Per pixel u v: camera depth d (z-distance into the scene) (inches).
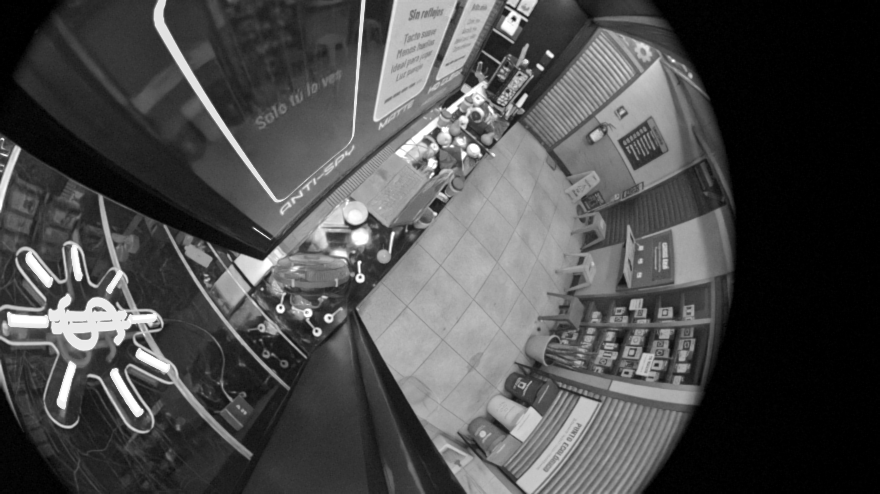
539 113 81.91
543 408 43.12
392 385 13.44
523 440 40.16
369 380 11.13
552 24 23.74
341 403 9.16
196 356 12.12
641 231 39.39
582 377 39.05
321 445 6.47
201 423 7.51
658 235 26.72
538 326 71.88
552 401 43.58
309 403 12.52
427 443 6.44
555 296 69.30
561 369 51.44
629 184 50.65
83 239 7.03
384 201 36.80
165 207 2.97
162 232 20.14
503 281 75.64
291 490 4.21
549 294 73.52
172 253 19.57
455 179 34.79
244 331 21.90
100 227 9.50
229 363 14.96
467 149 39.81
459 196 82.33
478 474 41.46
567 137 75.37
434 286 74.03
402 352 68.54
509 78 35.79
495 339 70.38
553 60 34.12
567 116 67.26
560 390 44.90
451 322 71.45
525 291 75.14
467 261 76.63
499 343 70.03
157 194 2.66
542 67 39.67
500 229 80.42
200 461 5.10
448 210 80.71
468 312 72.45
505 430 52.29
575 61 40.81
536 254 79.13
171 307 13.57
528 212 83.48
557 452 24.52
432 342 69.64
